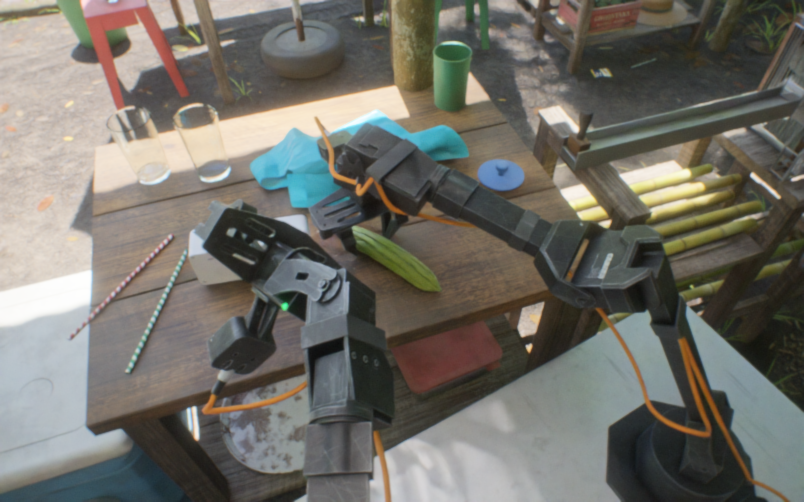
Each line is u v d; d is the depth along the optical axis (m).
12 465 0.838
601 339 0.961
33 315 1.019
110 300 0.788
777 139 1.248
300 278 0.473
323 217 0.731
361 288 0.454
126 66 2.884
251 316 0.494
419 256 0.842
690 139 1.136
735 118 1.136
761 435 0.846
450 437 0.849
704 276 1.618
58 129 2.533
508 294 0.795
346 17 3.214
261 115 1.080
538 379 0.912
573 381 0.909
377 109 1.090
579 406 0.880
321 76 2.805
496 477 0.808
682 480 0.724
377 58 2.914
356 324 0.421
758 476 0.806
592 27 2.711
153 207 0.915
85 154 2.414
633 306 0.561
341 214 0.735
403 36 1.046
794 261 1.508
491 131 1.042
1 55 2.964
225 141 1.028
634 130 1.133
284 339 0.748
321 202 0.744
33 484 0.869
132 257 0.844
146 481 0.978
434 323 0.764
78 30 2.920
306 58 2.702
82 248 2.055
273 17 3.221
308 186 0.893
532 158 0.991
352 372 0.397
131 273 0.823
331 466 0.368
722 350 0.944
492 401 0.887
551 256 0.594
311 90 2.723
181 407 0.704
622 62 2.881
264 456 1.078
